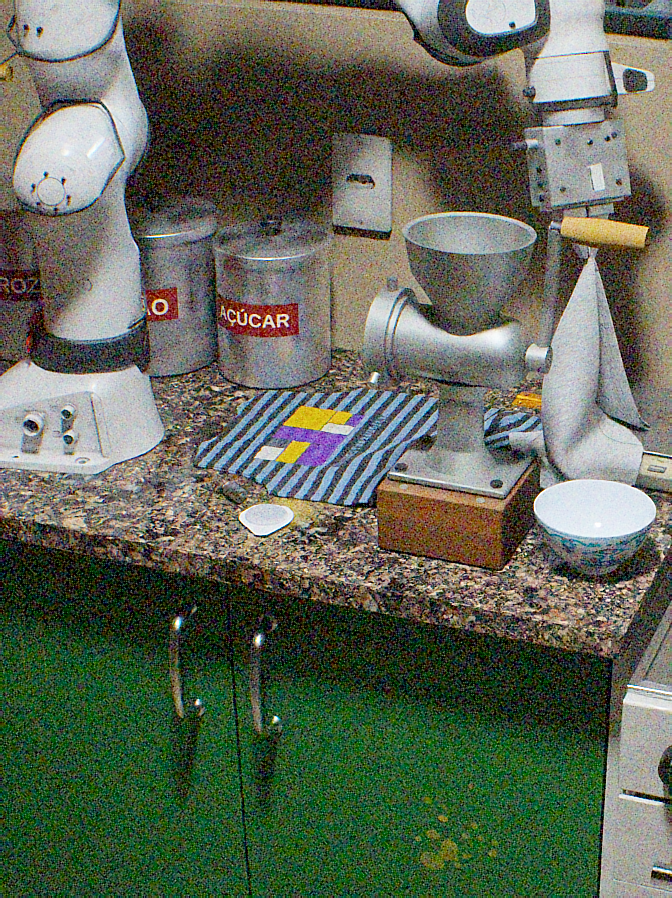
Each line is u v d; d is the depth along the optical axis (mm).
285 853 2094
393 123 2169
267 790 2055
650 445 2078
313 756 2013
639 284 2190
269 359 2187
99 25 1813
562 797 1951
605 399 2086
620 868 1823
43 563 1985
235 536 1905
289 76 2173
